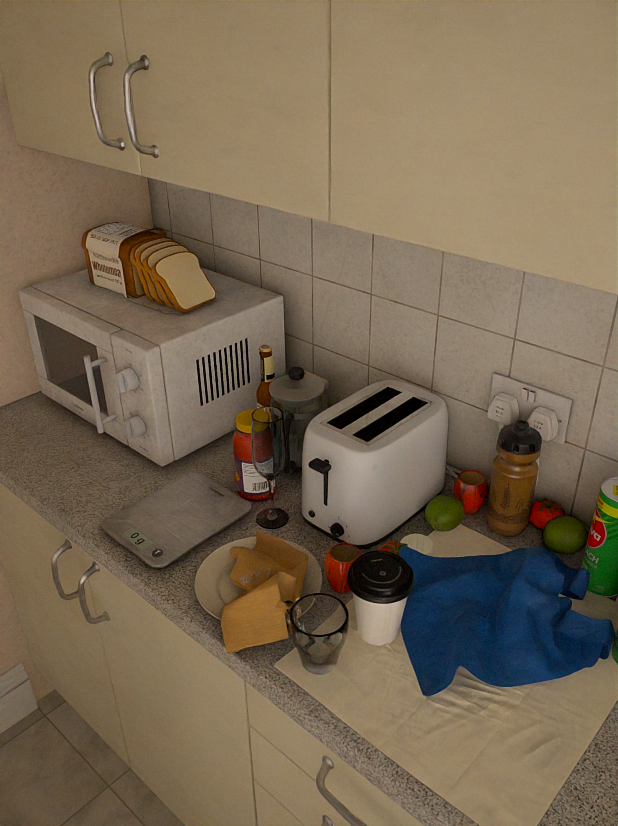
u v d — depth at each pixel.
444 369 1.346
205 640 1.089
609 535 1.075
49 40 1.250
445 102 0.796
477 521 1.291
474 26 0.742
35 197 1.552
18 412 1.634
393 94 0.836
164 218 1.751
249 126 1.009
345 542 1.147
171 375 1.351
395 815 0.954
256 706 1.114
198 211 1.653
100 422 1.438
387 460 1.160
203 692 1.235
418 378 1.398
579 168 0.726
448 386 1.355
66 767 1.887
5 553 1.732
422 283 1.304
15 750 1.931
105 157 1.272
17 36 1.312
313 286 1.495
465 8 0.741
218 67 1.006
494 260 0.830
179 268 1.439
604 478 1.206
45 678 1.937
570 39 0.685
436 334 1.327
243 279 1.638
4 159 1.477
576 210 0.744
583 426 1.195
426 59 0.792
